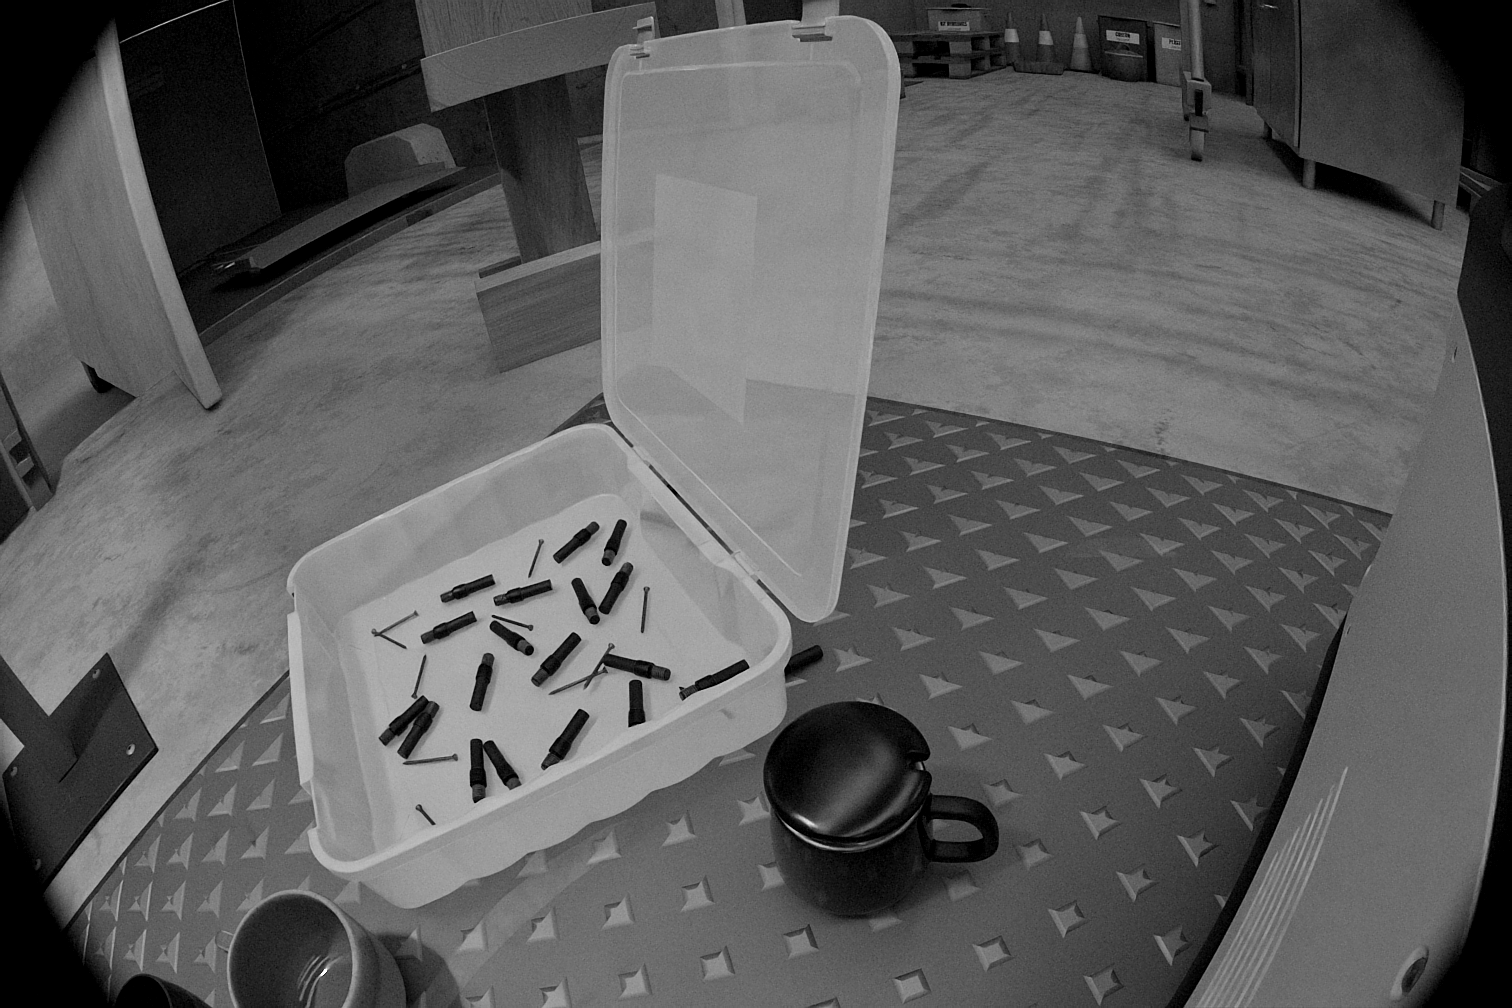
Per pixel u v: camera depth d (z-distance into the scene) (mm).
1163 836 381
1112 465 680
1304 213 1395
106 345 2438
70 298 2726
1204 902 338
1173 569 559
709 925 386
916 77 3870
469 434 890
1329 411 709
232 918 376
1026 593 566
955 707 491
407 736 501
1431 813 101
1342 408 711
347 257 2228
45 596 750
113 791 453
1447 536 179
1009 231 1266
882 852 331
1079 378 817
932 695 503
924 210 1411
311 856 428
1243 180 1640
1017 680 501
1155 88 3674
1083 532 611
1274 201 1469
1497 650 99
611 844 437
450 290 1419
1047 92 3148
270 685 572
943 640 541
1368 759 179
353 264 1897
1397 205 1581
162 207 3293
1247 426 704
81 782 457
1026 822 412
